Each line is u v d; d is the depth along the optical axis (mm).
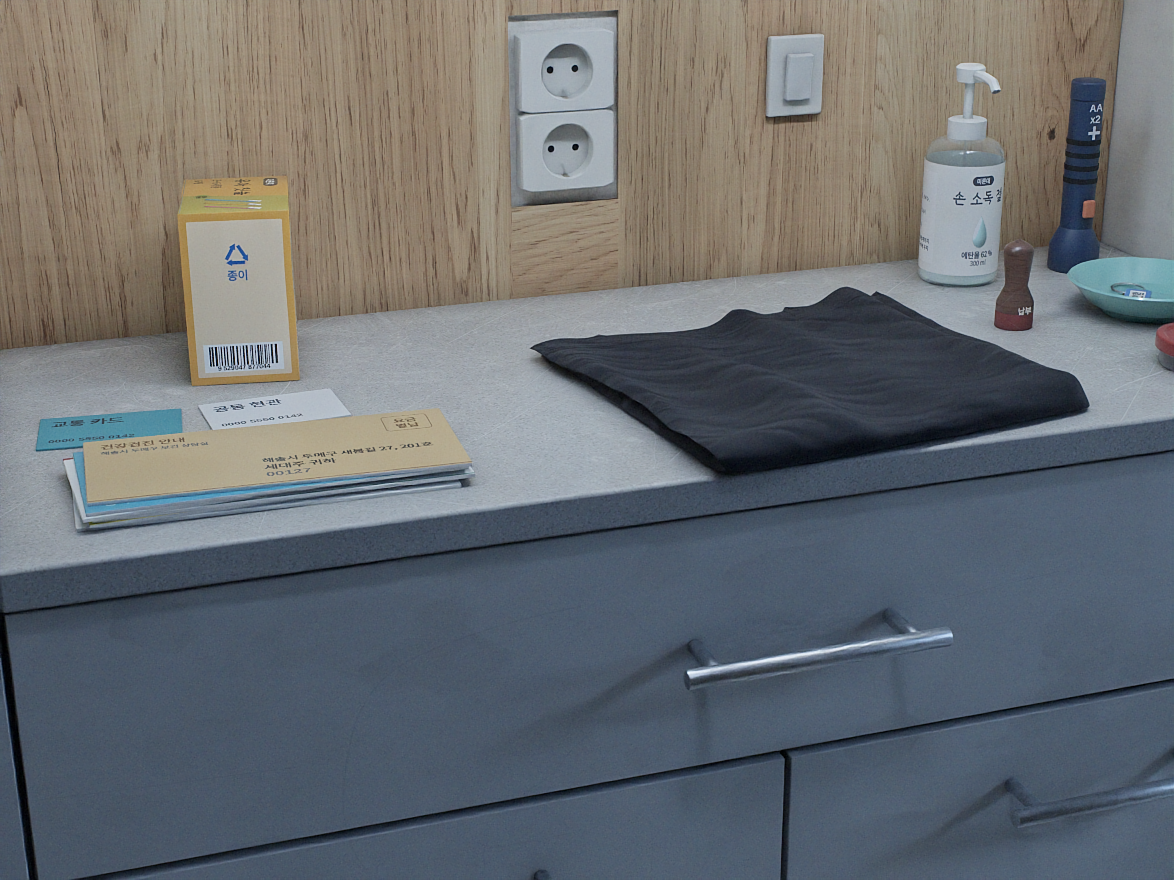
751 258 1441
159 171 1273
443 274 1364
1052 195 1510
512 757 1077
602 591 1059
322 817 1050
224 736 1013
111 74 1242
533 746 1079
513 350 1270
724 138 1400
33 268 1268
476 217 1358
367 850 1066
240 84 1271
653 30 1354
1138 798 1187
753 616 1098
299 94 1287
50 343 1289
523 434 1115
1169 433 1143
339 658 1020
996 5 1436
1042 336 1293
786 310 1351
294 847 1052
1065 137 1496
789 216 1440
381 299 1355
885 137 1444
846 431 1069
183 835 1025
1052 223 1519
